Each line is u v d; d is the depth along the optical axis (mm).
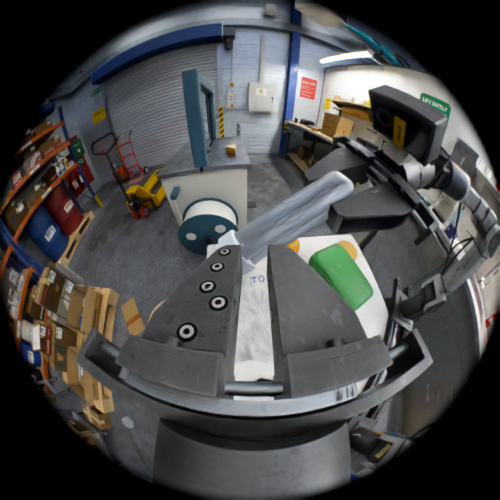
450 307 301
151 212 1741
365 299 313
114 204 1947
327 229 1606
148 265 1258
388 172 89
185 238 922
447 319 300
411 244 700
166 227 1565
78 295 721
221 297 59
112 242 1418
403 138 53
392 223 92
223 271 74
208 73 1312
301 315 51
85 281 1052
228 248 94
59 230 1003
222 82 1547
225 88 1665
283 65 1270
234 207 1062
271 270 77
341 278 351
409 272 722
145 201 1574
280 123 2391
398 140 60
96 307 755
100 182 2433
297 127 1871
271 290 75
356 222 104
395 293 353
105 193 2289
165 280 1179
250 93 1730
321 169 111
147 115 1679
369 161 99
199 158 714
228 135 2522
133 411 428
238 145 1053
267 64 1267
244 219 1173
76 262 1184
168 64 909
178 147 2473
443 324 324
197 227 860
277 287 64
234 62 1201
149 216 1692
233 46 874
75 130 921
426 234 64
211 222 845
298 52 912
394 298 359
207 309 54
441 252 424
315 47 762
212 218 821
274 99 1849
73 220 1308
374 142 1202
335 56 576
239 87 1679
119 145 1931
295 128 1945
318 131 1580
